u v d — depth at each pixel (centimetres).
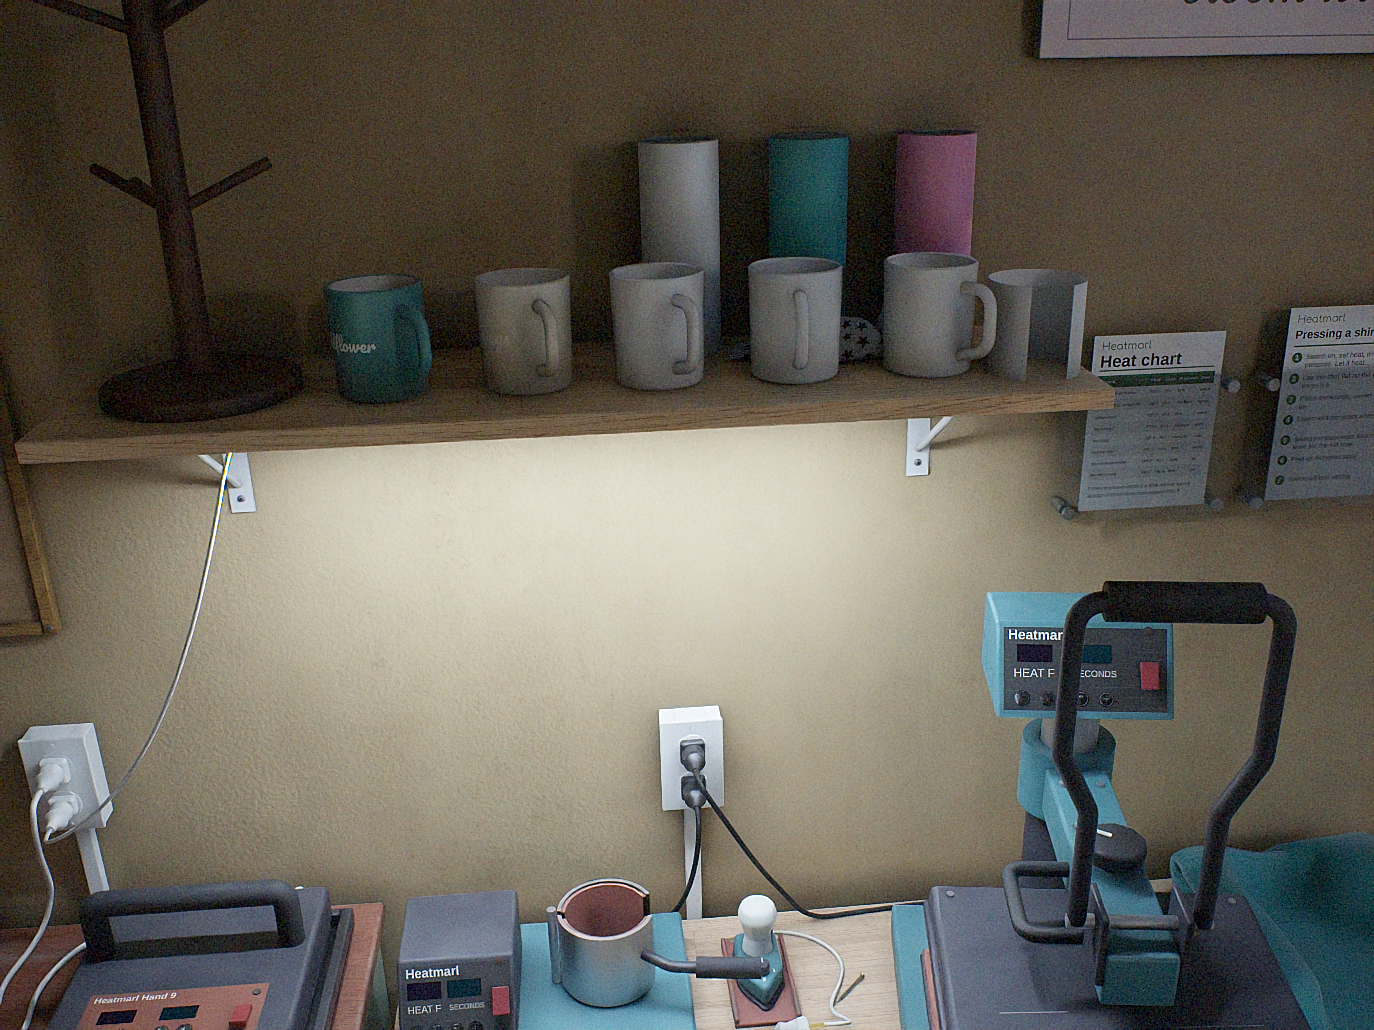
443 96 116.5
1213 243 128.8
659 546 135.1
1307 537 142.5
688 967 128.2
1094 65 121.2
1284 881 148.3
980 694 145.8
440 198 119.8
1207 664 147.4
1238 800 95.8
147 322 121.4
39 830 140.4
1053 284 113.5
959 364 110.6
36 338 120.9
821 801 149.1
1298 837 158.2
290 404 107.7
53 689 134.4
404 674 137.7
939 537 138.0
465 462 129.6
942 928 115.0
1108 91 122.2
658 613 138.0
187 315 107.0
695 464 132.1
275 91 114.9
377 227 120.2
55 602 130.4
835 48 118.3
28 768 133.9
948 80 120.4
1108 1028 103.0
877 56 119.0
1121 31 118.5
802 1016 131.8
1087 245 127.6
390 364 105.9
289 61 114.1
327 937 136.2
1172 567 142.2
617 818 147.2
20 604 129.7
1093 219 126.7
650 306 105.5
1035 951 111.8
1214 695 149.1
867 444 133.2
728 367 115.7
